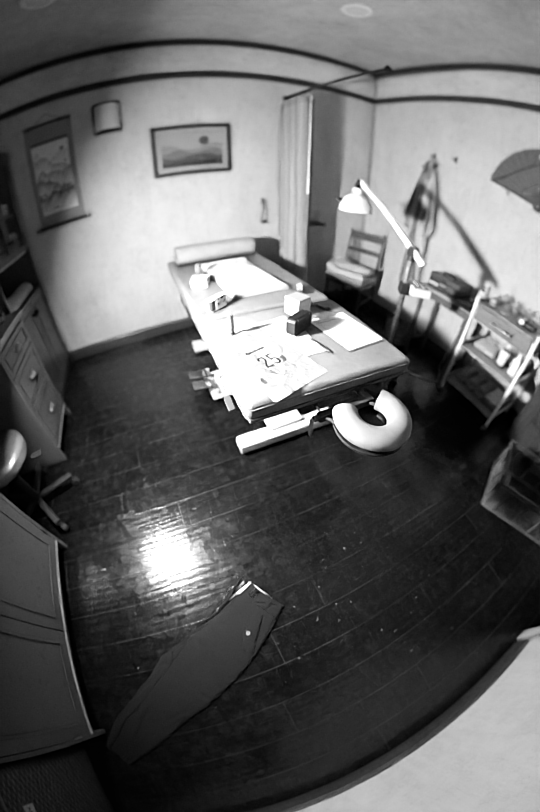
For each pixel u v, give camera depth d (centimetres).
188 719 71.3
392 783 36.8
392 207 216.2
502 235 135.9
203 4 47.3
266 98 143.3
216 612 104.9
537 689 38.6
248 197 204.7
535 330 124.6
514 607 91.5
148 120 130.1
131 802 36.4
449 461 158.4
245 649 93.4
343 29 72.2
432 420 182.8
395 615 101.3
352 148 194.7
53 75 70.0
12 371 113.2
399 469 156.2
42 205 139.4
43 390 148.4
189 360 230.6
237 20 68.1
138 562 119.8
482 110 90.0
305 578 116.7
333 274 256.4
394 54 91.6
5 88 56.7
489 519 128.6
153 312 244.6
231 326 115.6
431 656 85.2
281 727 70.4
